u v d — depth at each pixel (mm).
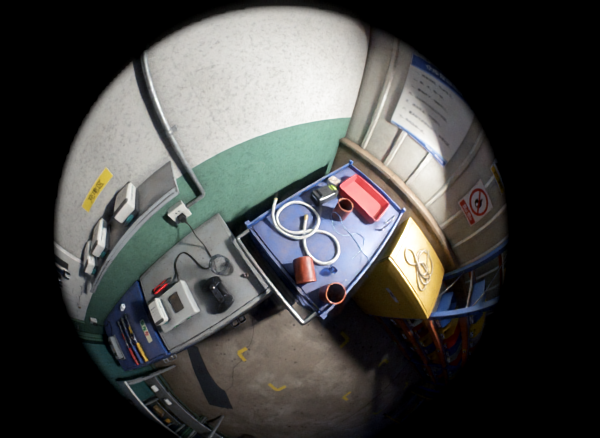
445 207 481
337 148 987
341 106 591
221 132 397
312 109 529
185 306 467
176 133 285
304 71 307
